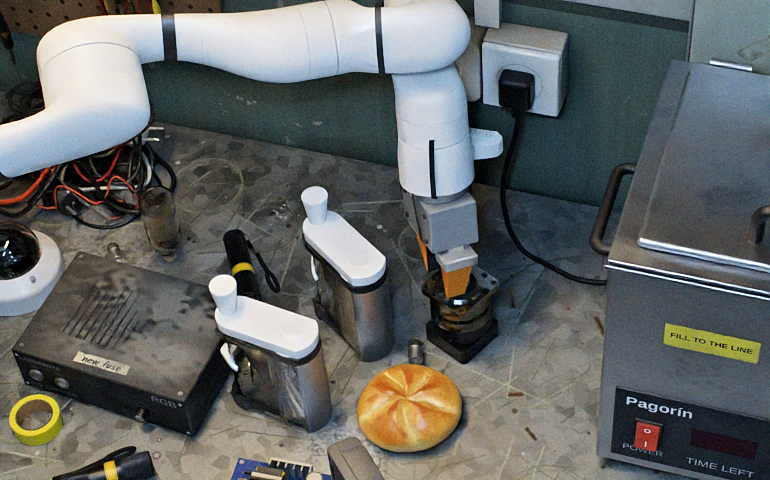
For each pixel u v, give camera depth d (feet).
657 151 4.538
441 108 4.733
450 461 5.081
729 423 4.612
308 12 4.532
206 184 6.032
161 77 6.106
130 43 4.460
